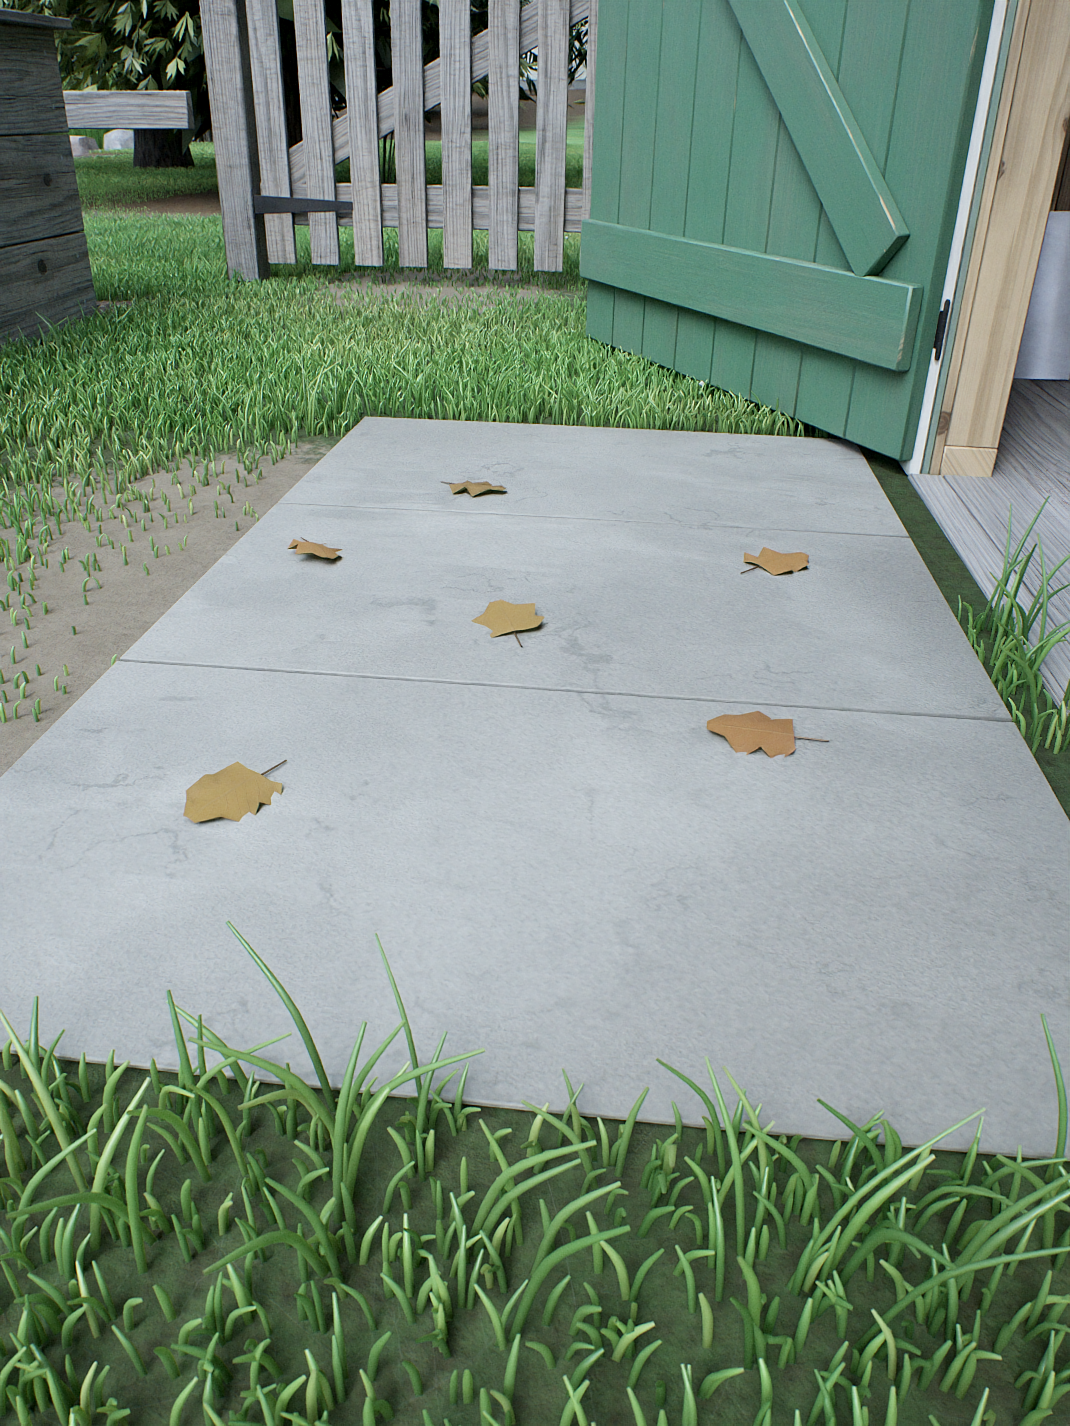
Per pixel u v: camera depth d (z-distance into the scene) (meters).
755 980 0.548
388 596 0.972
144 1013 0.519
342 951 0.561
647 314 1.821
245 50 2.543
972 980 0.550
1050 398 1.745
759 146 1.463
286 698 0.801
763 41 1.380
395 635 0.900
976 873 0.629
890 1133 0.420
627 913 0.593
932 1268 0.390
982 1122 0.443
